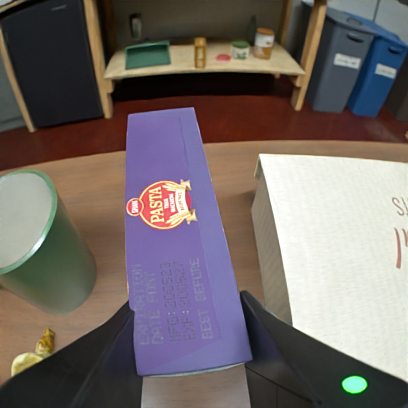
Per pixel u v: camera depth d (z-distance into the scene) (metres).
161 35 1.614
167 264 0.094
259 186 0.231
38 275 0.140
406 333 0.130
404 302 0.143
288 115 1.604
